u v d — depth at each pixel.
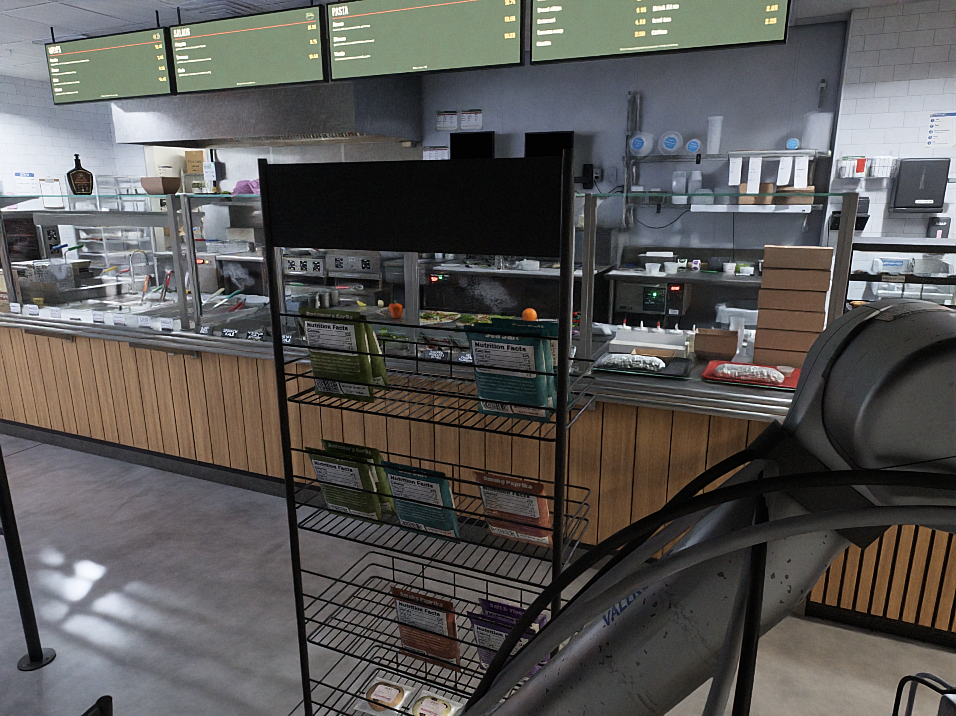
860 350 0.220
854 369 0.216
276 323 1.255
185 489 3.469
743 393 2.300
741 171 5.296
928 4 4.304
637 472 2.493
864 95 4.559
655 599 0.253
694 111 5.335
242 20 4.154
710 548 0.206
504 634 1.222
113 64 4.678
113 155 8.091
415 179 1.068
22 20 4.683
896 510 0.192
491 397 1.155
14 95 6.983
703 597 0.241
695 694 2.043
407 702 2.016
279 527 3.072
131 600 2.527
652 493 2.488
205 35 4.296
